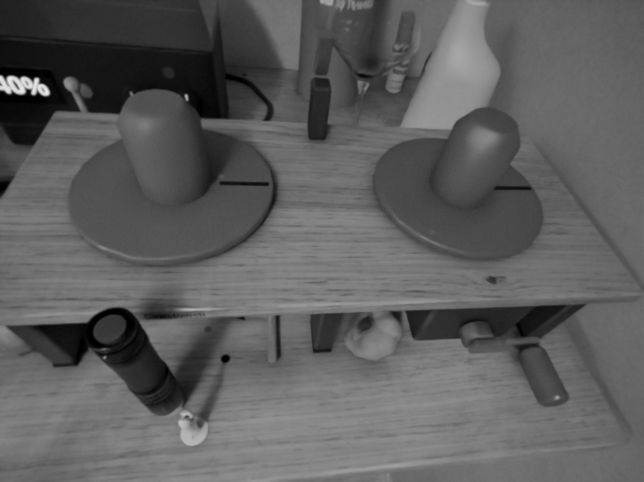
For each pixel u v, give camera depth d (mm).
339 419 280
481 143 243
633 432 314
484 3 364
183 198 247
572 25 372
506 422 294
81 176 256
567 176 379
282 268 239
